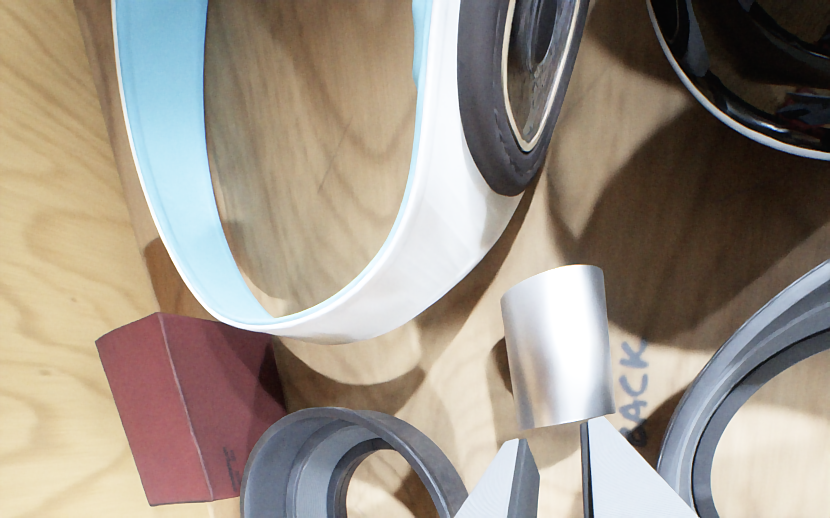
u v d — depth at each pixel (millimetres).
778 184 102
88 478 191
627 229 118
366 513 191
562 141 119
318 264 165
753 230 106
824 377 108
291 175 159
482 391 150
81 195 186
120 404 165
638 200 115
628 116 111
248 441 172
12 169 165
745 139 102
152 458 166
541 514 154
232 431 166
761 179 103
